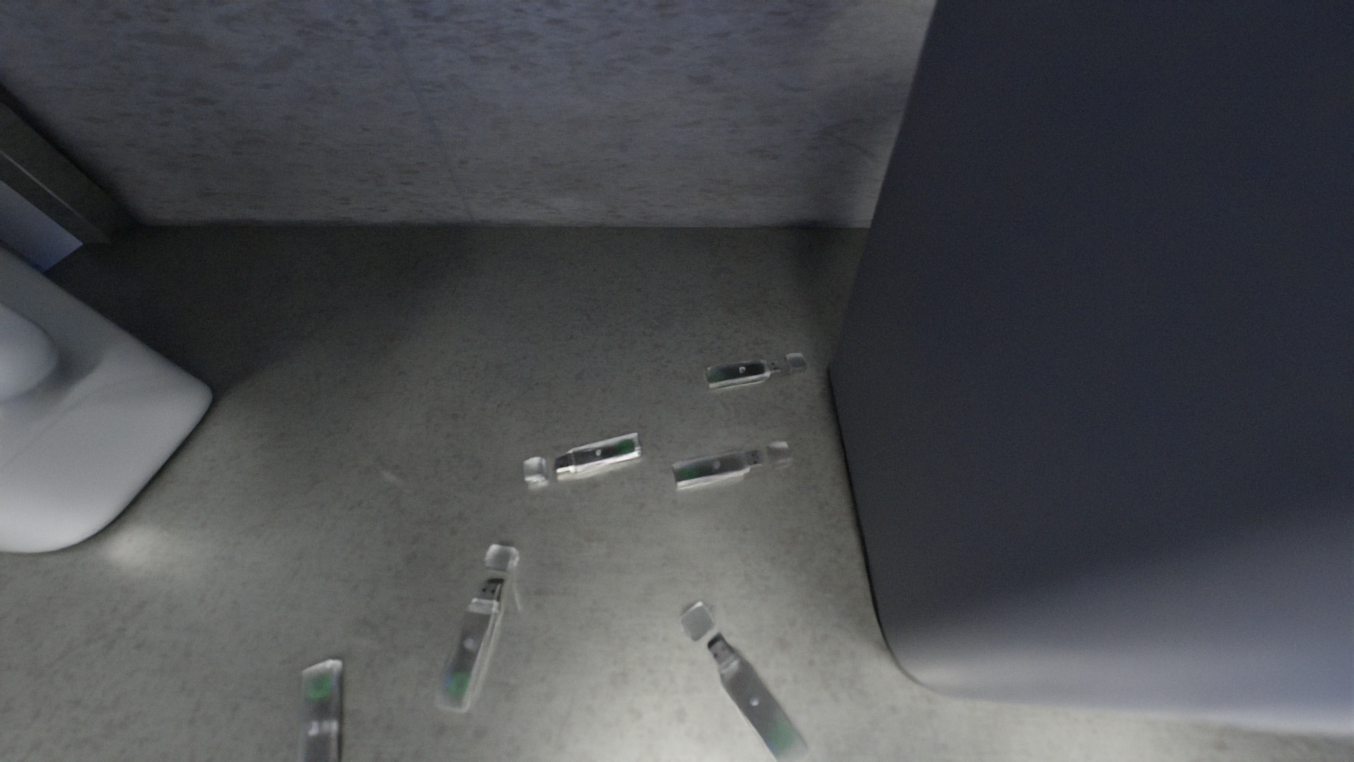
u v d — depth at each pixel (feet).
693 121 1.291
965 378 0.496
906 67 1.158
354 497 0.949
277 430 1.059
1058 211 0.360
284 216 1.629
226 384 1.151
